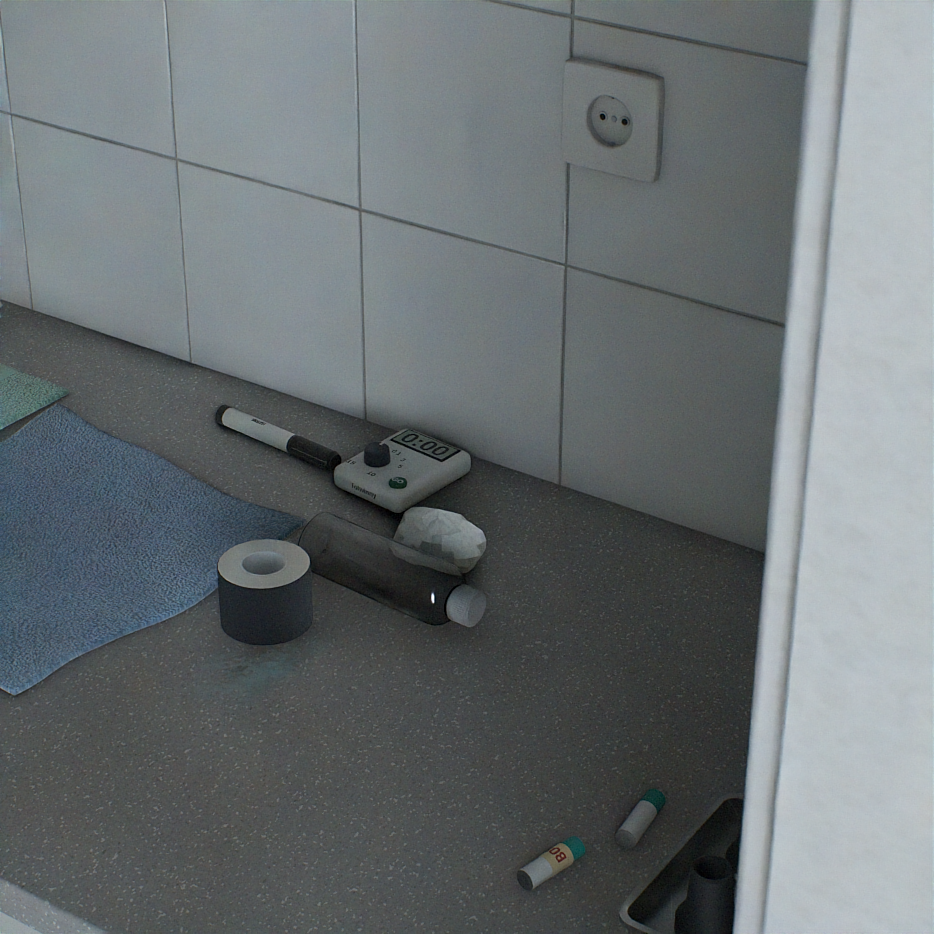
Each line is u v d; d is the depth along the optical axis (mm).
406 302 1757
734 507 1653
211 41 1759
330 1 1670
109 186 1902
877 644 517
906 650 513
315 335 1834
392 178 1710
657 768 1420
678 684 1504
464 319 1729
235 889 1313
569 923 1287
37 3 1857
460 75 1628
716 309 1584
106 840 1353
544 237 1647
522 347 1707
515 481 1754
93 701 1484
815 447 503
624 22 1525
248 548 1566
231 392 1891
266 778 1409
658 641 1551
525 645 1546
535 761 1426
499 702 1485
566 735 1451
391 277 1755
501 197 1655
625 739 1448
